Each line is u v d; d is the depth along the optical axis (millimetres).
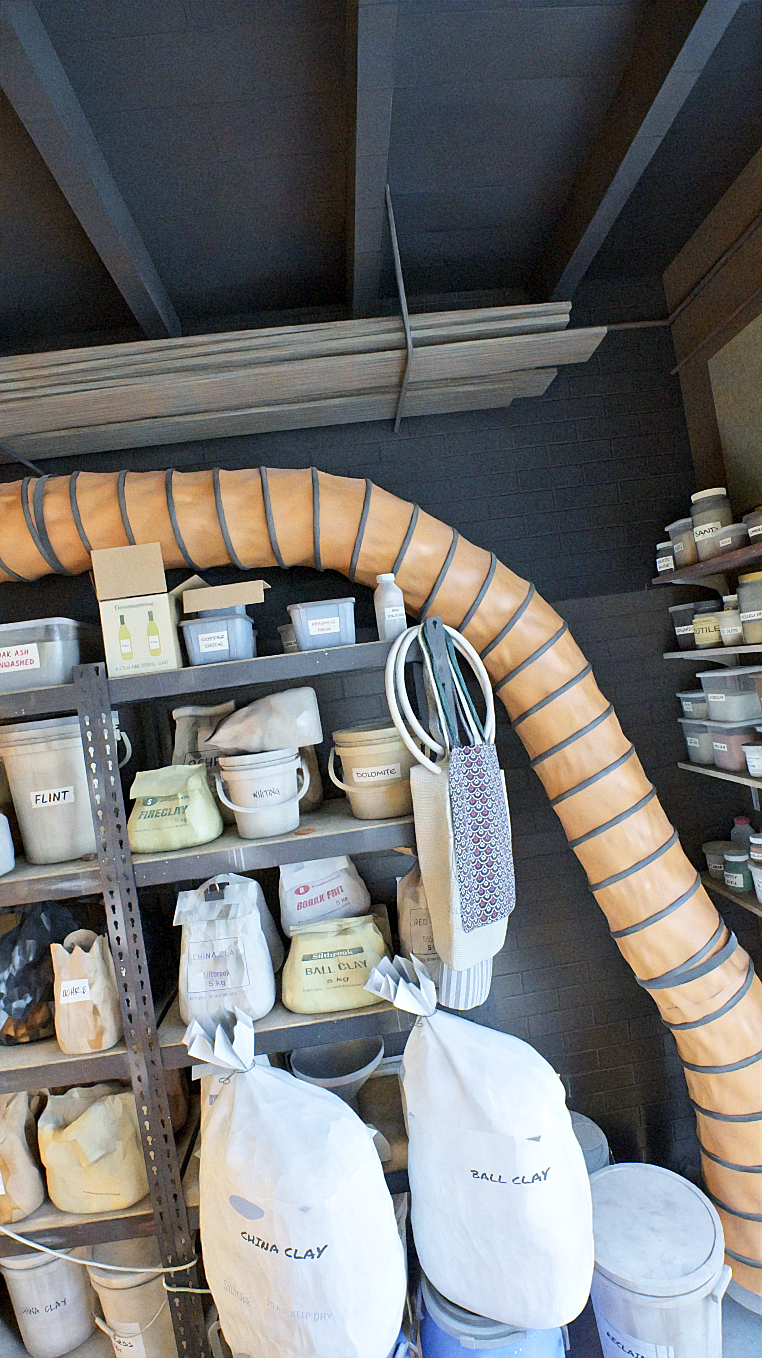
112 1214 1444
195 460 1974
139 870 1455
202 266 1740
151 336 1794
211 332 1985
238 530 1621
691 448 2069
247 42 1134
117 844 1449
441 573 1644
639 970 1578
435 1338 1251
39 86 1015
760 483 1753
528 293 2051
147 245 1625
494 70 1260
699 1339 1315
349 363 1560
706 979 1482
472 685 2013
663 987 1518
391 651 1436
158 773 1584
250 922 1540
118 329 1967
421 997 1350
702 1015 1476
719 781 2056
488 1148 1178
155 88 1197
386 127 1203
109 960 1520
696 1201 1491
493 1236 1167
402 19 1130
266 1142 1168
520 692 1691
